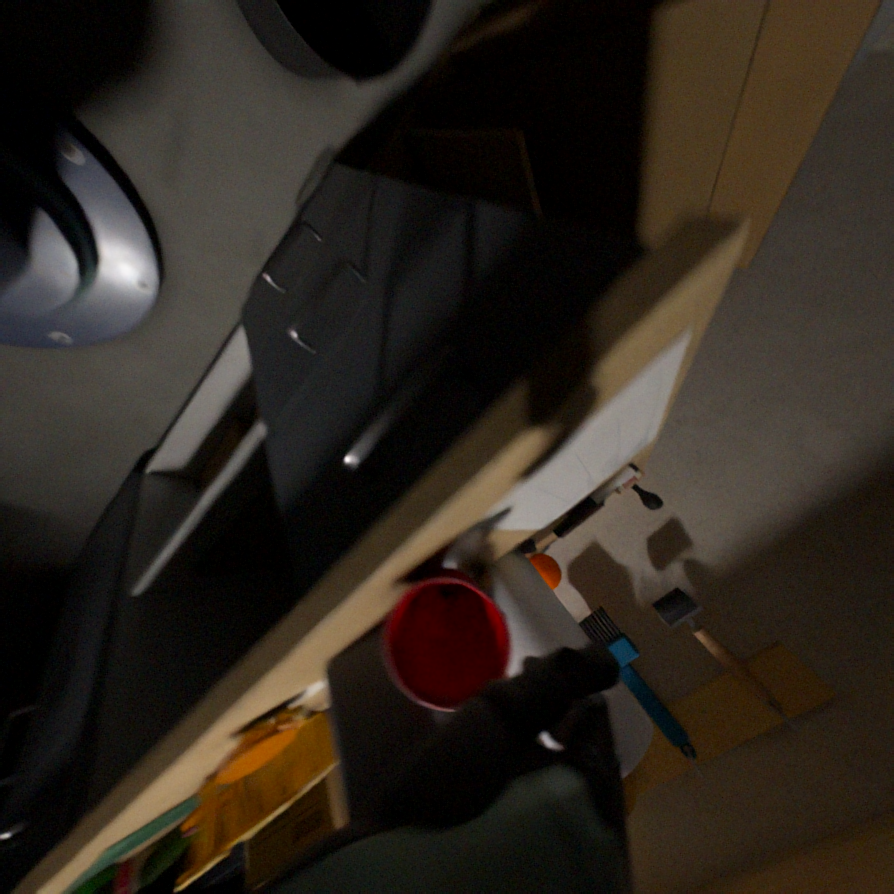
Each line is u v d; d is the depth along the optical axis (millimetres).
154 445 904
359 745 240
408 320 300
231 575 766
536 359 201
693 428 600
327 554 263
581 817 75
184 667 607
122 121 506
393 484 243
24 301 498
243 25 504
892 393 469
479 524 234
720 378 599
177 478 904
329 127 638
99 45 452
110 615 592
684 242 146
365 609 233
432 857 64
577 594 628
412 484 231
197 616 686
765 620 473
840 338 520
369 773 228
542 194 641
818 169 610
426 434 238
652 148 435
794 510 490
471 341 241
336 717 256
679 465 595
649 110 401
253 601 800
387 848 65
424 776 78
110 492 932
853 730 402
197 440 857
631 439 321
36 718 645
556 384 162
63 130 460
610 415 217
